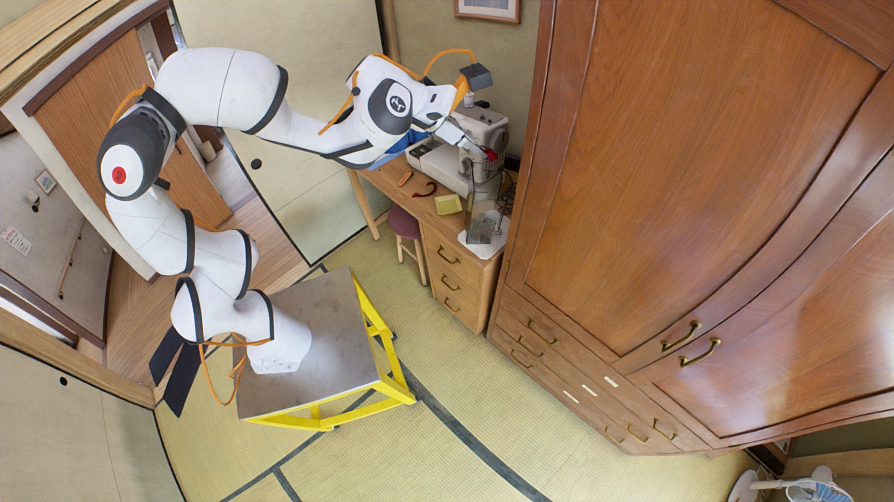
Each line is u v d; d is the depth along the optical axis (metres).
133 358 1.178
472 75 0.460
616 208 0.418
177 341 1.328
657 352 0.501
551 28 0.299
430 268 1.252
